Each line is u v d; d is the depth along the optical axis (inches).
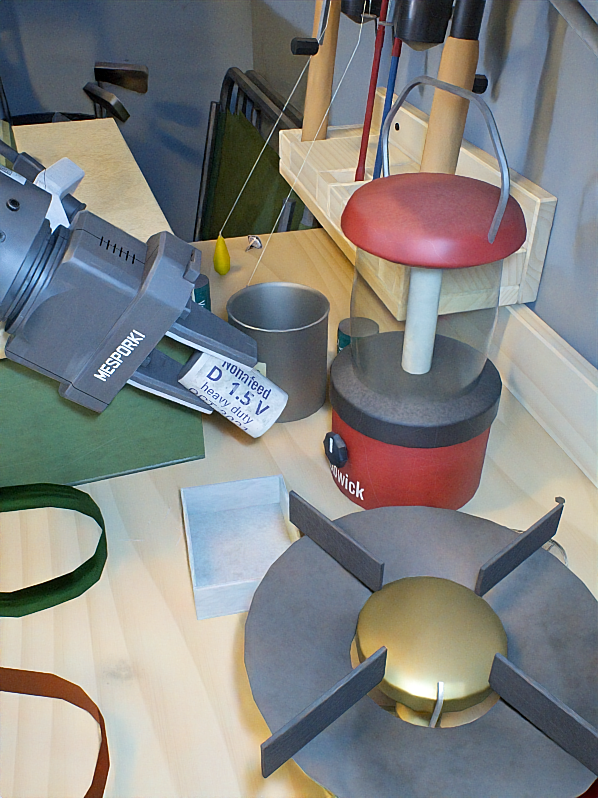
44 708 15.87
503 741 11.39
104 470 21.52
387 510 14.96
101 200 22.45
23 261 14.08
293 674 12.13
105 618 17.76
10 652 16.98
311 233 36.32
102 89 44.61
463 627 12.37
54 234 15.87
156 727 15.53
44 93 53.53
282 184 43.95
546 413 23.45
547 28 21.70
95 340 15.80
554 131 22.16
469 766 11.01
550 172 22.68
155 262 15.02
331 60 30.53
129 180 23.88
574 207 21.83
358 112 37.15
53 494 20.44
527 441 23.32
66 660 16.82
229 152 55.13
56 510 20.71
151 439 21.46
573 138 21.36
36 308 14.85
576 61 20.70
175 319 15.41
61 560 19.23
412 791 10.55
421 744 11.40
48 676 15.42
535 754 11.09
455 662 11.84
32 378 19.12
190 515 20.42
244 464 22.34
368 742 11.31
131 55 53.73
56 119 43.81
